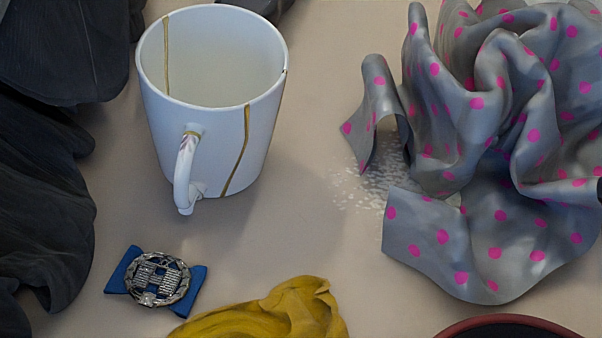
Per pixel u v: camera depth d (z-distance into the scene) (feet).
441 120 2.339
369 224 2.373
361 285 2.284
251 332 2.175
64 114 2.320
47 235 2.179
